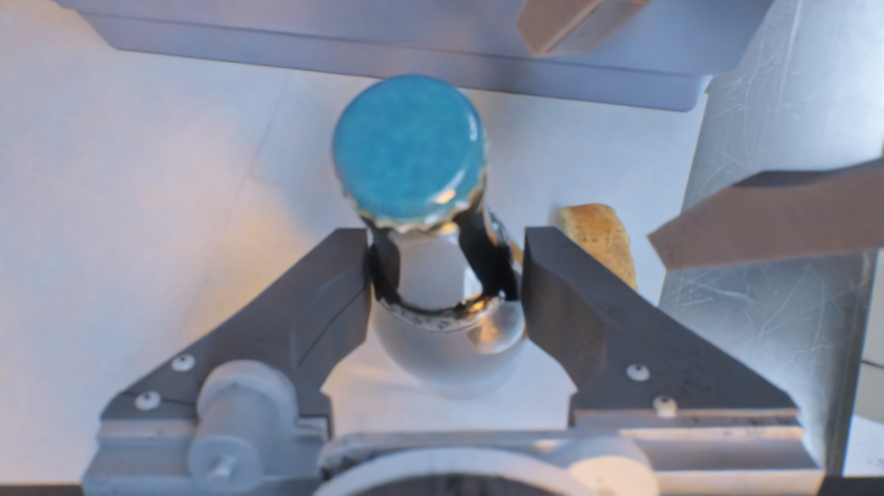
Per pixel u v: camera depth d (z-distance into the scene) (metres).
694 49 0.300
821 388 0.318
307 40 0.353
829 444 0.311
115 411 0.124
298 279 0.166
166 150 0.378
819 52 0.367
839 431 0.313
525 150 0.363
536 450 0.101
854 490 0.117
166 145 0.379
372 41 0.343
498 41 0.318
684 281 0.337
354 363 0.337
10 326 0.355
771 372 0.322
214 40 0.369
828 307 0.329
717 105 0.362
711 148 0.356
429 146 0.113
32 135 0.387
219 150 0.376
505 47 0.321
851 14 0.372
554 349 0.177
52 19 0.408
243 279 0.353
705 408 0.124
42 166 0.381
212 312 0.350
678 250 0.138
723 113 0.361
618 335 0.144
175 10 0.338
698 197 0.349
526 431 0.102
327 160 0.369
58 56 0.400
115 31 0.377
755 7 0.269
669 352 0.139
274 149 0.373
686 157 0.355
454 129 0.113
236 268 0.355
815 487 0.115
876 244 0.115
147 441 0.120
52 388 0.344
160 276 0.357
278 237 0.359
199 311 0.350
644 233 0.345
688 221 0.135
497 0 0.291
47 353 0.350
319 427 0.121
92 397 0.342
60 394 0.343
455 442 0.101
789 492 0.116
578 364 0.165
